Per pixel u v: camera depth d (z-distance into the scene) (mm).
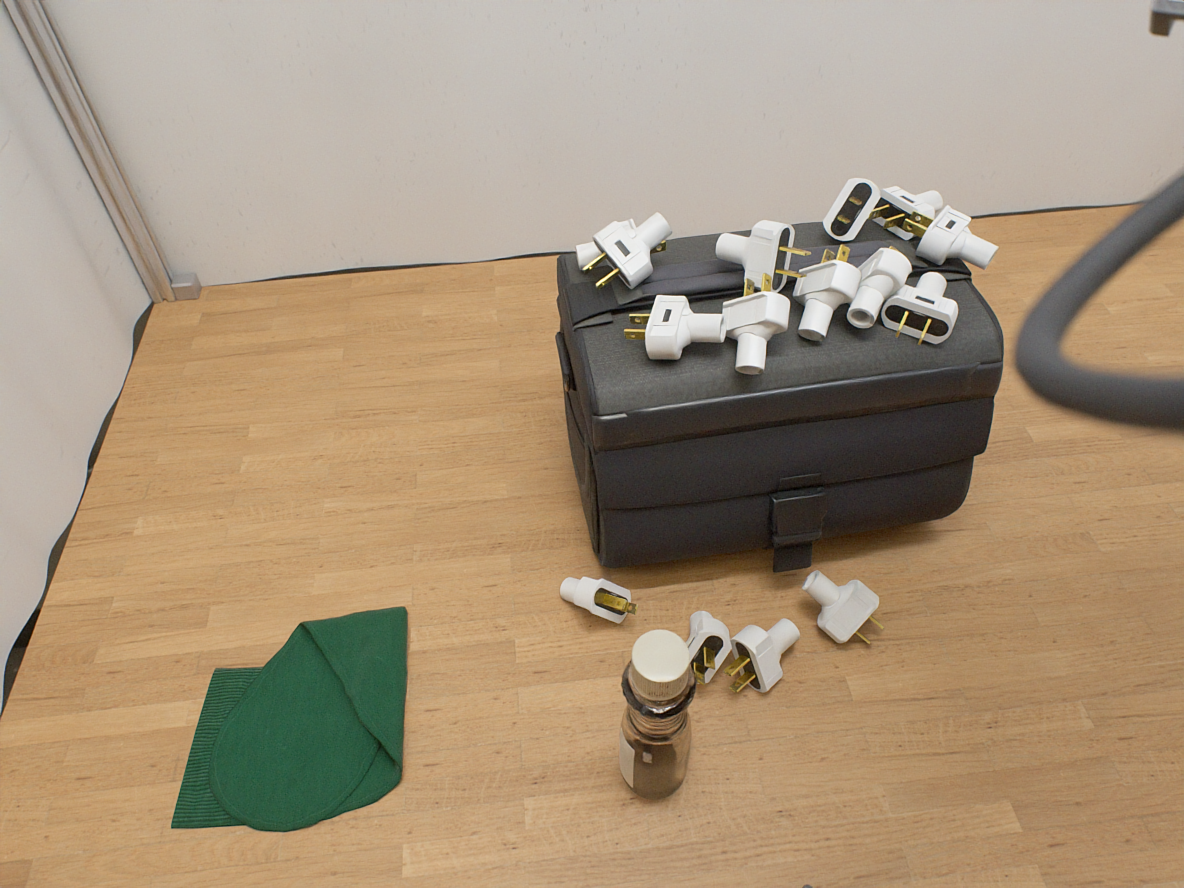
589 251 525
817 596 533
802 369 481
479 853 467
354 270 1076
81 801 492
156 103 689
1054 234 836
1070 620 553
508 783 492
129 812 487
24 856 473
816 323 475
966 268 521
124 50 658
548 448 665
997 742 500
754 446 499
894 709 516
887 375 486
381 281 814
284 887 459
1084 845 462
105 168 701
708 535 533
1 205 585
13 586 560
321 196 771
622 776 493
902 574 579
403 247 816
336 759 499
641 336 480
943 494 545
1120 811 473
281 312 786
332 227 794
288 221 783
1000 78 755
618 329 499
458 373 725
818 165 806
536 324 765
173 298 798
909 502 544
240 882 461
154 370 738
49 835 480
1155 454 644
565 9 674
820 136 784
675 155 781
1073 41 740
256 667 545
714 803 482
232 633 563
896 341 488
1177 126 811
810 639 549
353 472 654
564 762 500
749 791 486
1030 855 459
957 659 536
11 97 621
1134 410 90
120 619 573
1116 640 542
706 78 730
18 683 543
